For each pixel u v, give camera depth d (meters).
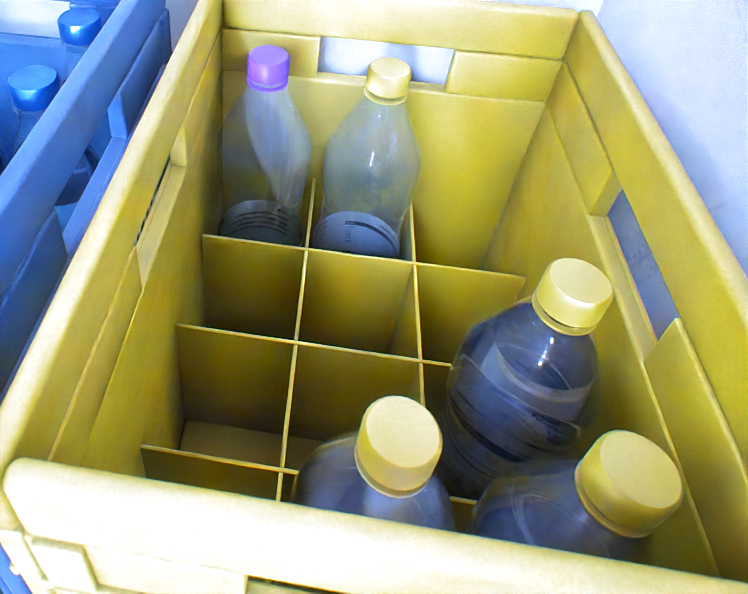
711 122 0.351
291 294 0.580
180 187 0.436
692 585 0.185
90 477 0.205
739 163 0.324
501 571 0.188
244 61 0.541
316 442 0.553
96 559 0.232
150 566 0.228
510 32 0.487
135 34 0.432
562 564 0.189
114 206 0.302
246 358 0.489
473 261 0.651
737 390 0.261
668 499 0.236
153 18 0.472
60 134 0.324
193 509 0.198
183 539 0.206
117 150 0.430
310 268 0.553
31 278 0.309
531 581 0.187
